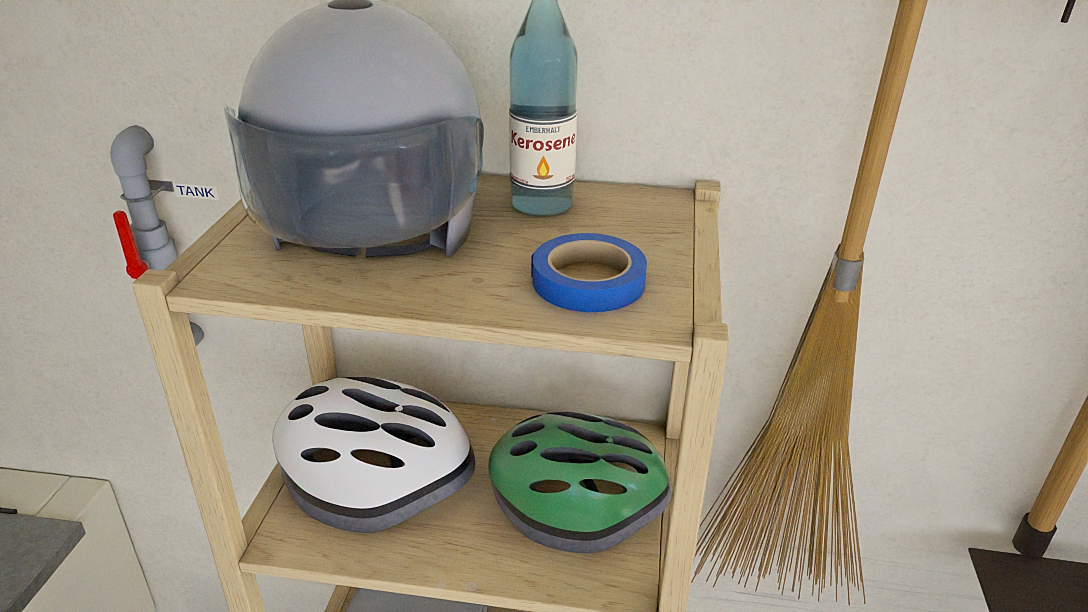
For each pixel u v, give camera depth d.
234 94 1.055
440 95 0.770
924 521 1.256
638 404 1.222
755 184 1.011
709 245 0.894
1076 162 0.941
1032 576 1.161
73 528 1.393
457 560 1.006
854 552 1.207
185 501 1.500
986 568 1.171
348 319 0.778
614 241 0.847
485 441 1.184
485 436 1.193
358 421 1.049
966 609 1.340
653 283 0.827
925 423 1.161
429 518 1.062
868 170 0.909
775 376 1.158
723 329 0.738
